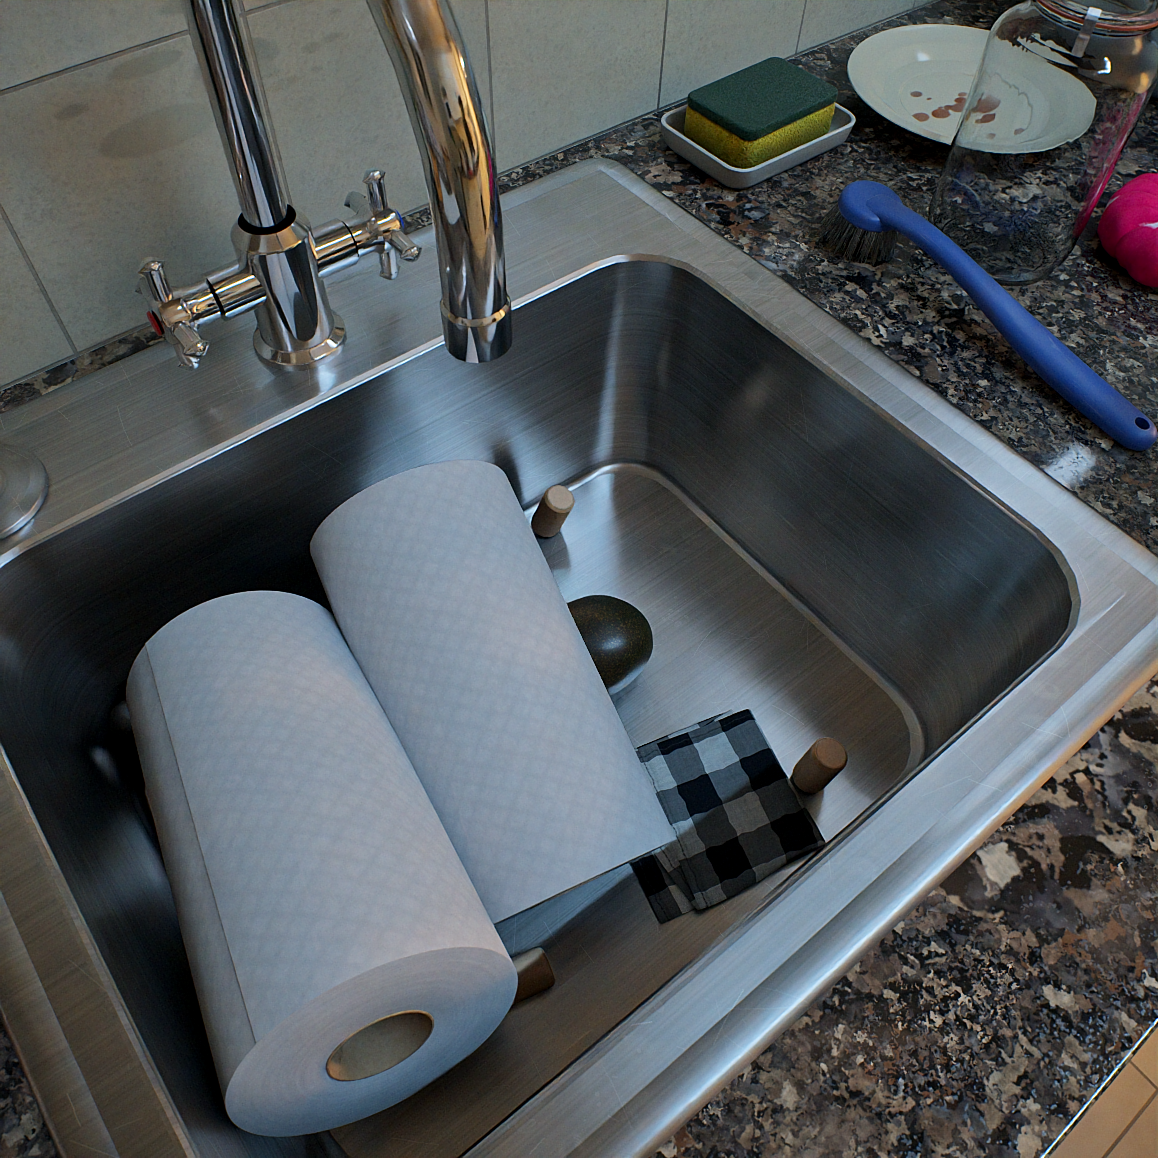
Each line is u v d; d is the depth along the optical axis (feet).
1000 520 1.631
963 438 1.699
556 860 1.446
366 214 1.706
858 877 1.242
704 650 2.130
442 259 1.025
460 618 1.570
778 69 2.203
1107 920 1.221
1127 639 1.461
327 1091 1.253
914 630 1.939
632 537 2.307
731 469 2.181
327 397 1.735
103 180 1.602
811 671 2.104
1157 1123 3.655
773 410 1.970
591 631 1.922
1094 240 2.065
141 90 1.543
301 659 1.532
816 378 1.826
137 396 1.718
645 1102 1.083
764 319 1.875
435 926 1.196
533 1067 1.640
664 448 2.352
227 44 1.320
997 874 1.255
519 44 1.947
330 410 1.756
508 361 1.975
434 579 1.591
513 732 1.510
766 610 2.194
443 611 1.573
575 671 1.614
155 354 1.774
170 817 1.377
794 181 2.162
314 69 1.708
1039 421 1.739
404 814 1.349
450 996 1.257
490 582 1.607
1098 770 1.343
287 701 1.443
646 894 1.809
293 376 1.753
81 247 1.656
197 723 1.428
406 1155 1.558
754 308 1.890
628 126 2.280
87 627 1.709
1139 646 1.450
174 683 1.500
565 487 2.212
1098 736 1.374
